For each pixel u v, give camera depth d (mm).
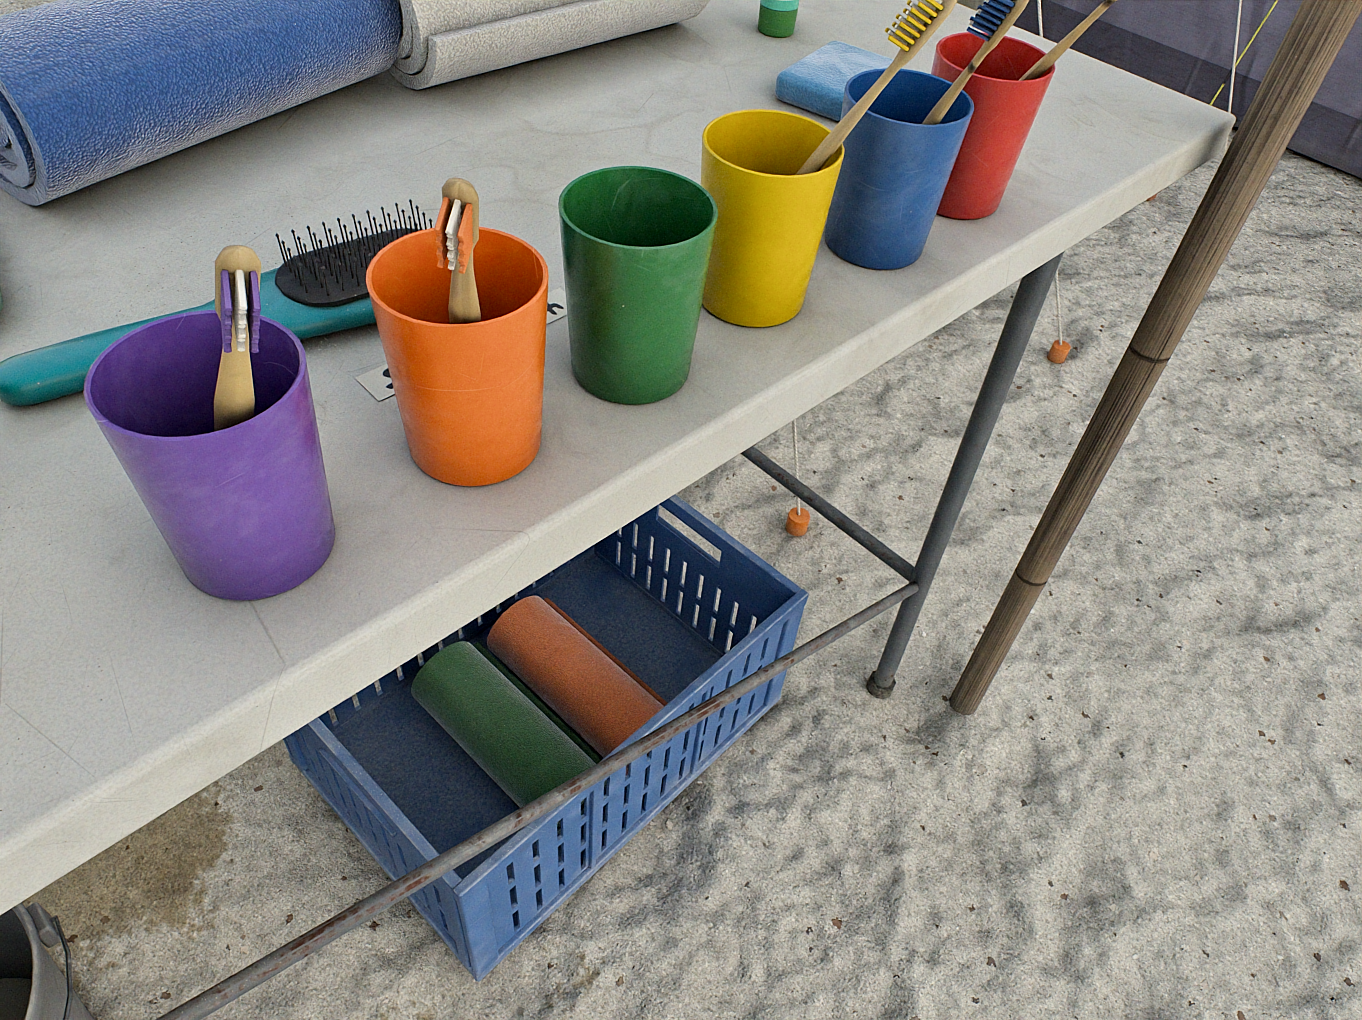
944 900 1141
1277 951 1130
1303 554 1574
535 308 384
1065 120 747
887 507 1575
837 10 866
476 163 634
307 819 1149
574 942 1077
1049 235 640
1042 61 569
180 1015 559
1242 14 2522
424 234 409
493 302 436
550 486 441
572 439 463
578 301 447
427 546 412
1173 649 1421
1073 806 1237
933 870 1165
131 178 590
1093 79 805
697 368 507
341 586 394
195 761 353
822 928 1108
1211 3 2562
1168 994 1088
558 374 495
